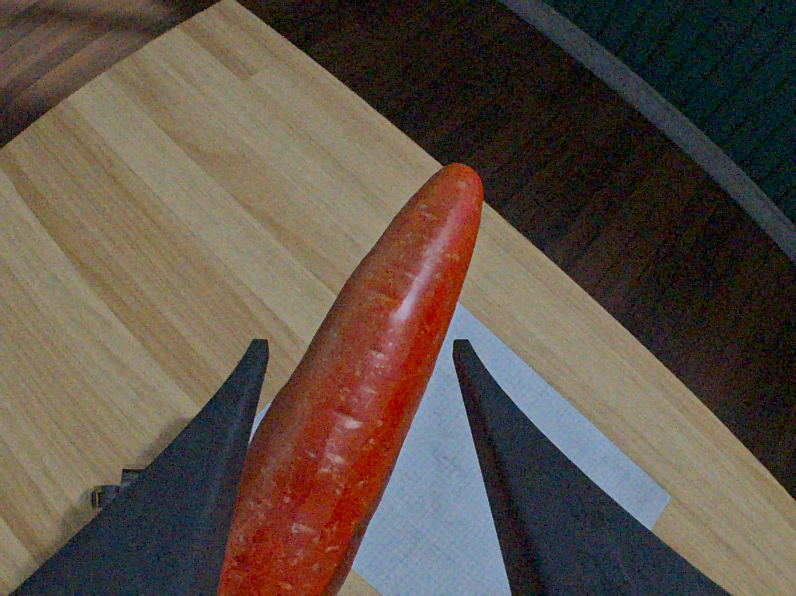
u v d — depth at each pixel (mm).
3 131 1345
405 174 514
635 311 1538
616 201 1666
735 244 1720
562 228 1586
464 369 130
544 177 1639
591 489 89
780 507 471
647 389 486
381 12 1761
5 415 368
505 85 1745
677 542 440
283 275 457
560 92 1787
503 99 1720
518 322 484
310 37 1662
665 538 439
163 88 498
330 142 511
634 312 1536
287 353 435
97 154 460
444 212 138
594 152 1719
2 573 319
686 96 1674
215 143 487
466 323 473
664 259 1627
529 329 484
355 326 129
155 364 410
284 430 123
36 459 363
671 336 1535
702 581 67
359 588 382
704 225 1716
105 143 466
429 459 427
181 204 460
